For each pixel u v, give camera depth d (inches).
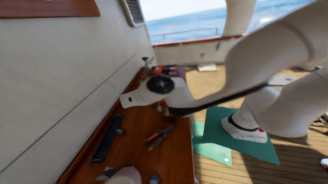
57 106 14.78
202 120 52.06
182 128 19.82
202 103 8.90
